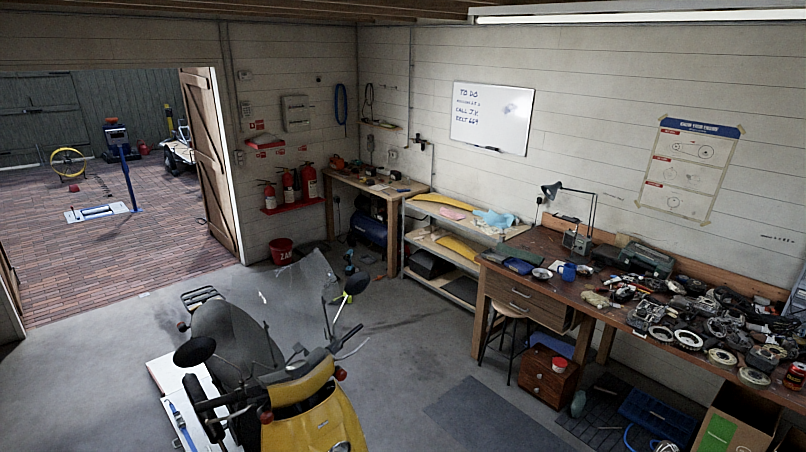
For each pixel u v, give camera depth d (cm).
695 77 244.0
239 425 194.3
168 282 420.5
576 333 349.6
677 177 264.3
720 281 260.3
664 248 281.2
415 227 468.1
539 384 285.1
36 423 265.7
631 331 222.0
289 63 415.1
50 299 389.5
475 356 325.9
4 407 276.5
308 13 317.6
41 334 344.0
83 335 344.0
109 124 814.9
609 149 290.6
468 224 352.9
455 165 399.6
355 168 482.3
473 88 359.7
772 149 227.3
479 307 308.3
